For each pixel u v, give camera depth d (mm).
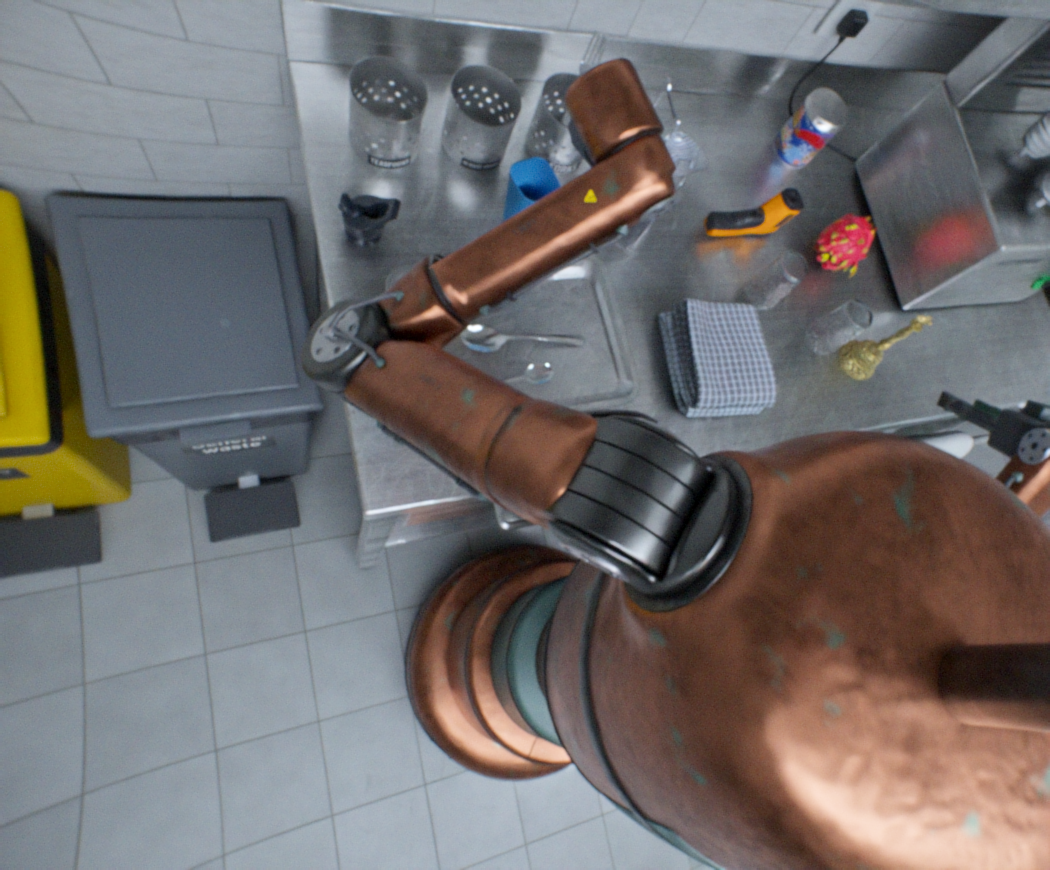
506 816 1664
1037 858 471
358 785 1568
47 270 1158
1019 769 485
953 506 531
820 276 1256
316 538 1667
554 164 1077
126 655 1477
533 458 521
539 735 1156
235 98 1038
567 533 495
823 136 1221
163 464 1316
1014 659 433
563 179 1104
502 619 1320
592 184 669
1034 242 1126
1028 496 881
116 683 1460
